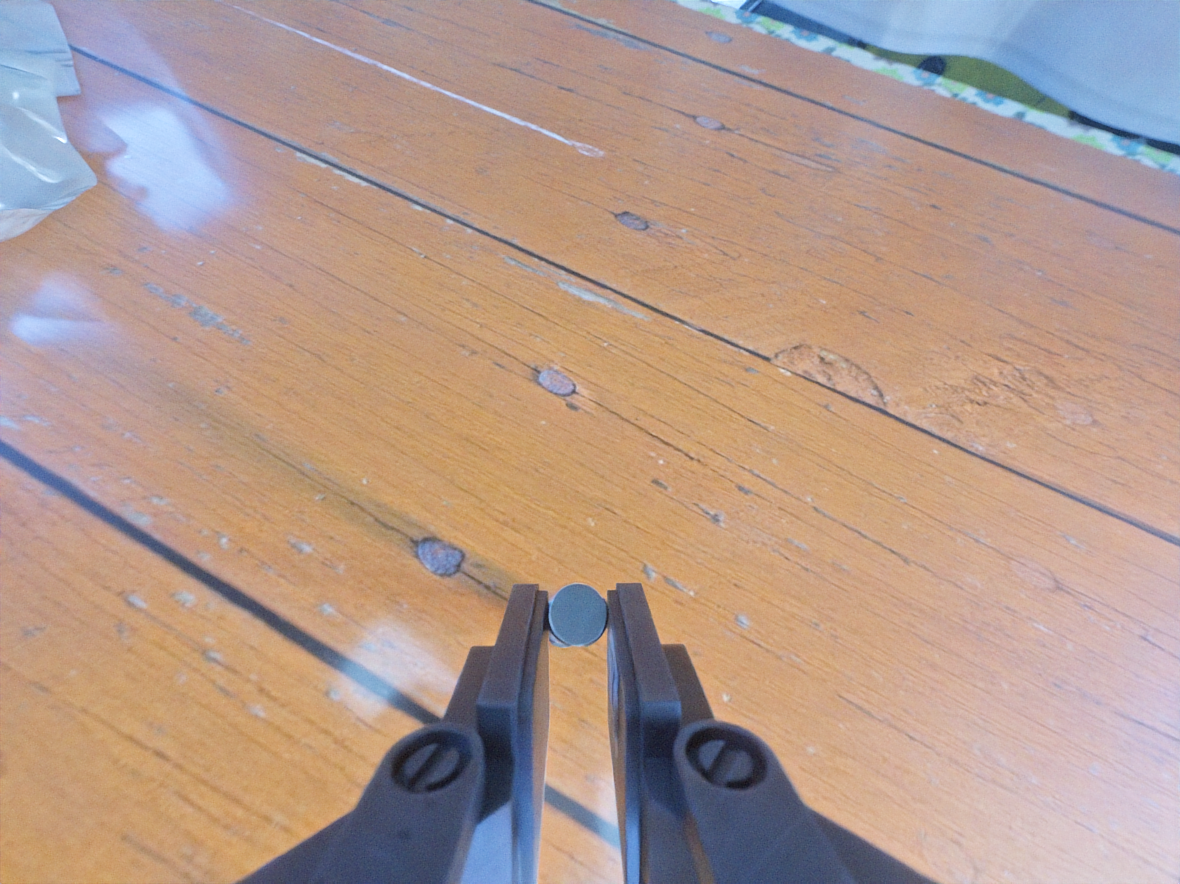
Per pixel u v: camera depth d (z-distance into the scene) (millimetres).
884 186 276
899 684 169
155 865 138
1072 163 295
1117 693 171
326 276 227
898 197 273
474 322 221
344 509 183
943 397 219
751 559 184
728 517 190
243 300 219
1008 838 152
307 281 226
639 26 330
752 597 178
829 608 178
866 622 176
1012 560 189
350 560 175
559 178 264
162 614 164
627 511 189
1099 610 183
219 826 142
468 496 187
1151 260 264
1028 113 316
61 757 147
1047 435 214
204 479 184
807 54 327
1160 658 177
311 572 173
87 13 301
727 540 186
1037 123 312
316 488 185
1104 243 267
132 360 203
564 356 217
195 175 249
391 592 171
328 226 240
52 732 149
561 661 165
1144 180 292
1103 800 158
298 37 303
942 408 217
